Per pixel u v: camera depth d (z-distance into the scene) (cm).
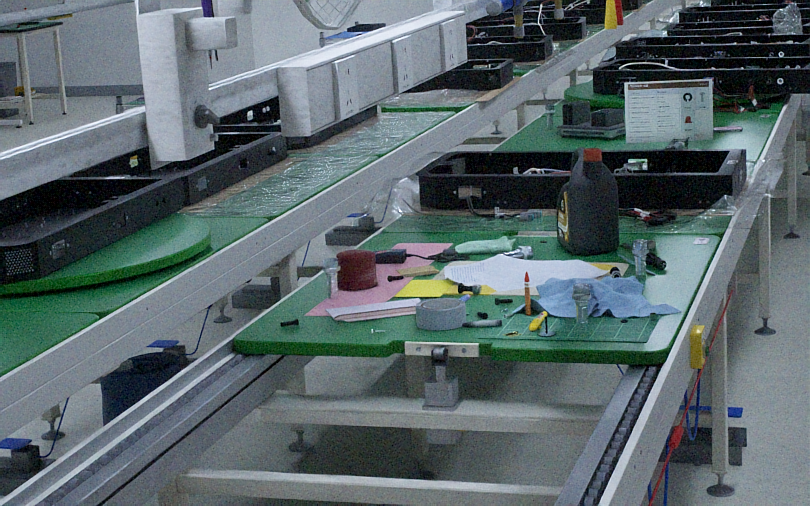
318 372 603.2
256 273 470.6
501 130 1166.7
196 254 435.8
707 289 380.6
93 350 375.0
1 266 400.1
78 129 178.0
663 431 309.5
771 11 973.8
